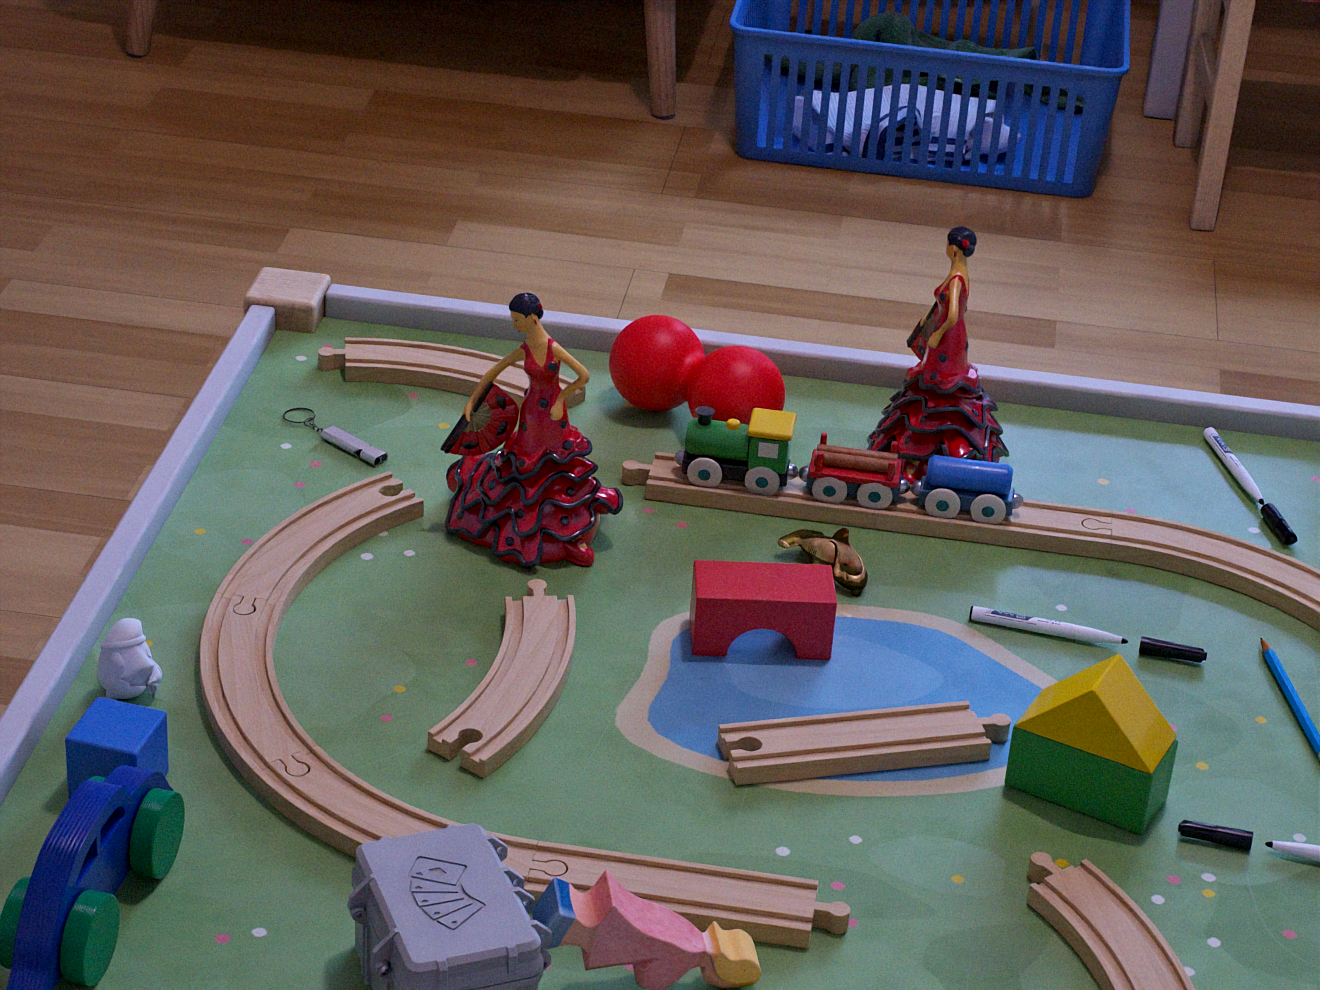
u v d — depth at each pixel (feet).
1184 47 11.262
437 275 9.839
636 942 4.329
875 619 5.390
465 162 10.662
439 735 4.932
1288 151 11.239
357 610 5.306
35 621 7.862
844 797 4.900
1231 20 10.105
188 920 4.512
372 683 5.106
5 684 7.596
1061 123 11.306
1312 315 9.996
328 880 4.620
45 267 9.706
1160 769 4.824
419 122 10.953
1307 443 6.090
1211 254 10.376
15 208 10.085
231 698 4.972
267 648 5.111
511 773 4.900
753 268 10.041
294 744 4.867
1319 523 5.803
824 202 10.554
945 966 4.531
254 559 5.381
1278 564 5.579
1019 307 9.907
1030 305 9.926
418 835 4.409
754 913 4.568
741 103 10.713
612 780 4.901
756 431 5.619
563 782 4.887
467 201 10.369
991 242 10.347
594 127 11.017
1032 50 11.330
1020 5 12.445
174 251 9.872
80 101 10.924
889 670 5.245
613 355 5.961
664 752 4.981
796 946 4.548
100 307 9.481
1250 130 11.398
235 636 5.138
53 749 4.877
